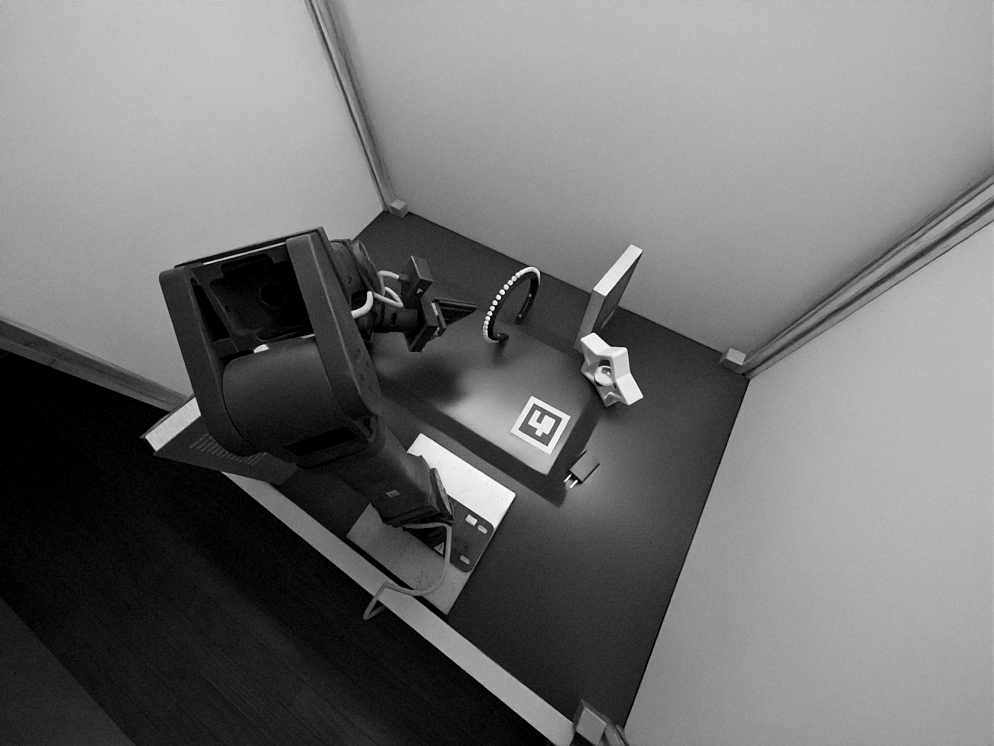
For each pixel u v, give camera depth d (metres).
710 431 0.609
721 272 0.541
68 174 0.411
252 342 0.229
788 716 0.264
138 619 1.257
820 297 0.489
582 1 0.379
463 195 0.712
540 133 0.521
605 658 0.481
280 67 0.540
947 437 0.261
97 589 1.301
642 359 0.671
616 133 0.465
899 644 0.222
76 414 1.598
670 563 0.527
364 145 0.717
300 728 1.120
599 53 0.407
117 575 1.318
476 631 0.498
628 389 0.555
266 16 0.496
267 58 0.520
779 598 0.328
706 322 0.634
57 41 0.363
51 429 1.571
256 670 1.186
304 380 0.204
